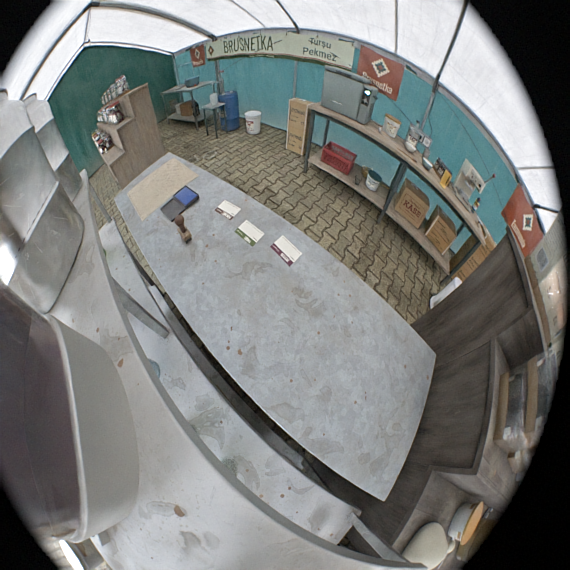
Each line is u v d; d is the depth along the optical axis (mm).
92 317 198
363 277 1496
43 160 123
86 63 1086
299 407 359
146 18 982
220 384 986
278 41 1590
